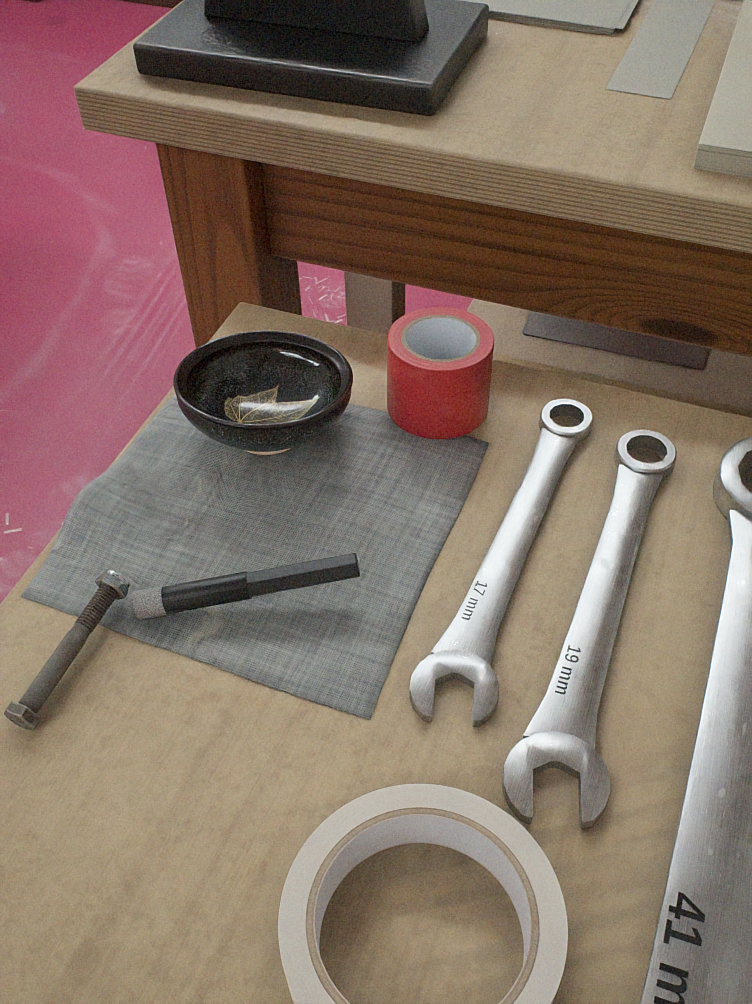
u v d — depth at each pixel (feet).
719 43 2.155
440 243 2.248
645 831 1.318
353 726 1.432
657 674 1.479
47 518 5.262
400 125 1.942
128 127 2.108
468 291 2.313
